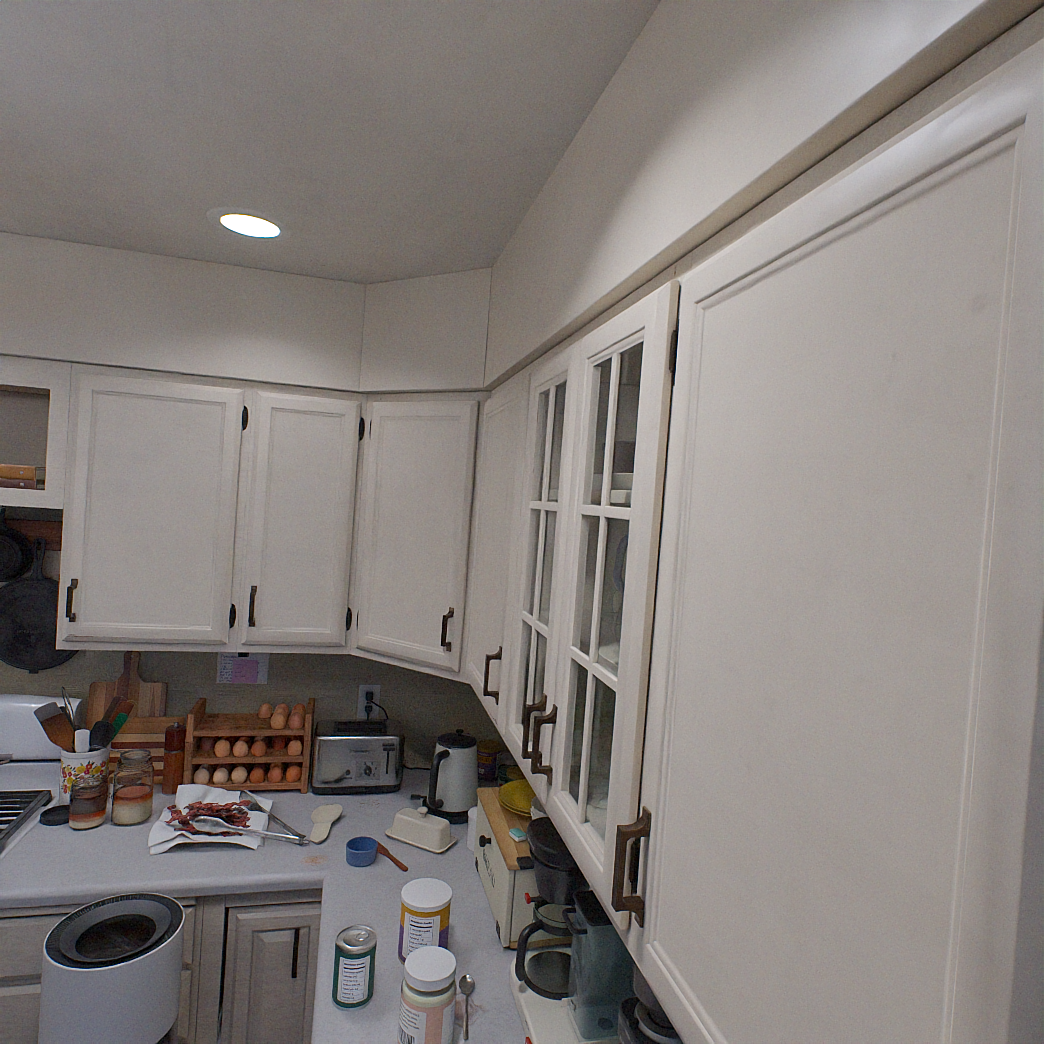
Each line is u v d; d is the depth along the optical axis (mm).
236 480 1870
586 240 972
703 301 636
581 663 900
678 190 690
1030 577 311
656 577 737
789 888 471
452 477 1776
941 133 377
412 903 1349
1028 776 307
